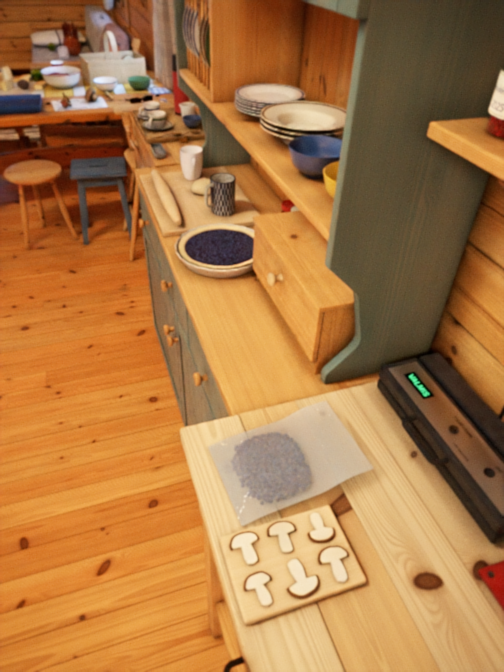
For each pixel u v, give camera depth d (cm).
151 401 219.6
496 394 99.2
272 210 174.0
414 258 95.1
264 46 140.5
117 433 205.6
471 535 81.9
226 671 74.3
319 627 70.5
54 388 223.7
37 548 167.8
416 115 76.5
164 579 161.4
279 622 70.9
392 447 95.0
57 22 616.6
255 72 144.0
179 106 246.2
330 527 80.6
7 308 266.8
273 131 118.2
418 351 113.4
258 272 134.0
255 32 137.6
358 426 98.7
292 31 140.5
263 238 125.0
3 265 298.4
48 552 166.9
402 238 91.0
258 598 71.7
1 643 145.9
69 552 167.1
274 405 104.9
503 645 69.5
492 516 77.9
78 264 301.9
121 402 218.6
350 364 108.4
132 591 158.2
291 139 117.7
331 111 124.4
